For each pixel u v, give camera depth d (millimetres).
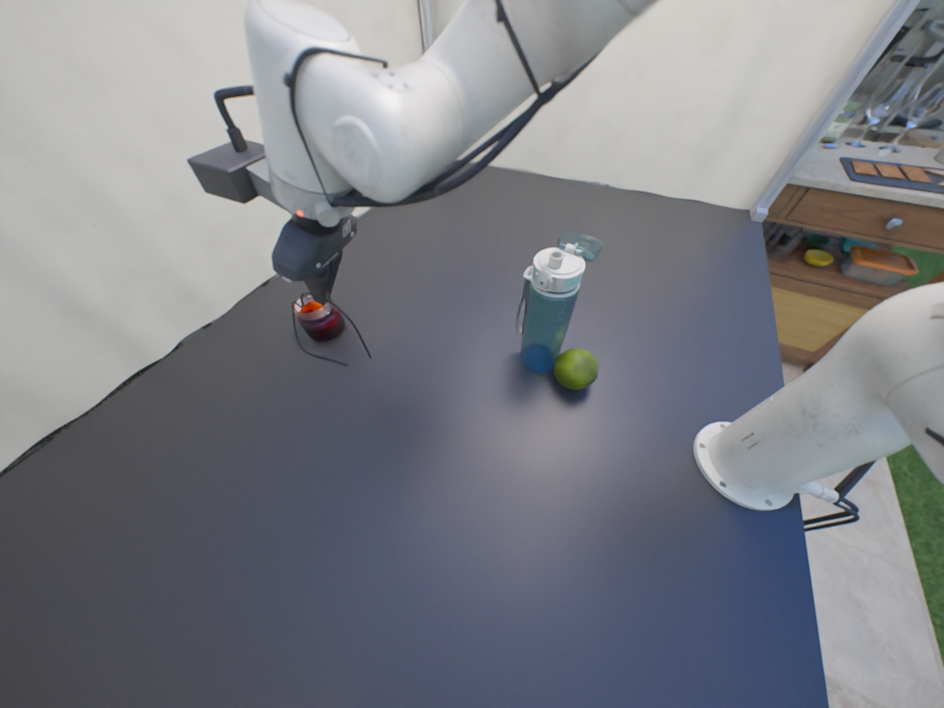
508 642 342
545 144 1018
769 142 785
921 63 3314
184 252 584
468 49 234
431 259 787
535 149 1046
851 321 1215
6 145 392
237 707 317
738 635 342
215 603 369
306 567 389
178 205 557
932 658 871
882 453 290
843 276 1177
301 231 316
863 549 1032
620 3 138
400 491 443
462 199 982
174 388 561
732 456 410
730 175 866
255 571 388
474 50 233
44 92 399
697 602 360
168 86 498
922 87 3989
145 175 507
